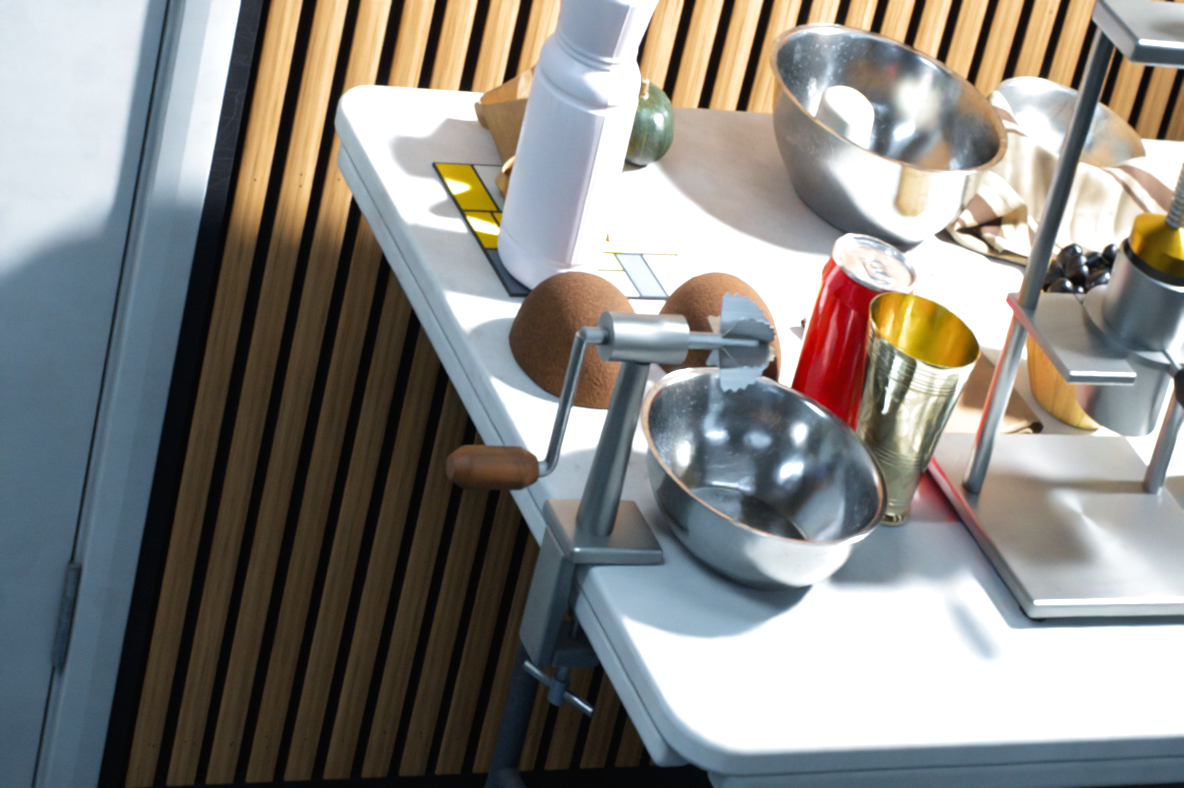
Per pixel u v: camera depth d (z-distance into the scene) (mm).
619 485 2193
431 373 2913
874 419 2316
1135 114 3131
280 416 2866
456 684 3096
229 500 2885
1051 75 3054
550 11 2788
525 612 2244
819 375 2382
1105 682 2273
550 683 2271
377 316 2871
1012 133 2824
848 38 2798
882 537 2337
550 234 2427
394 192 2525
